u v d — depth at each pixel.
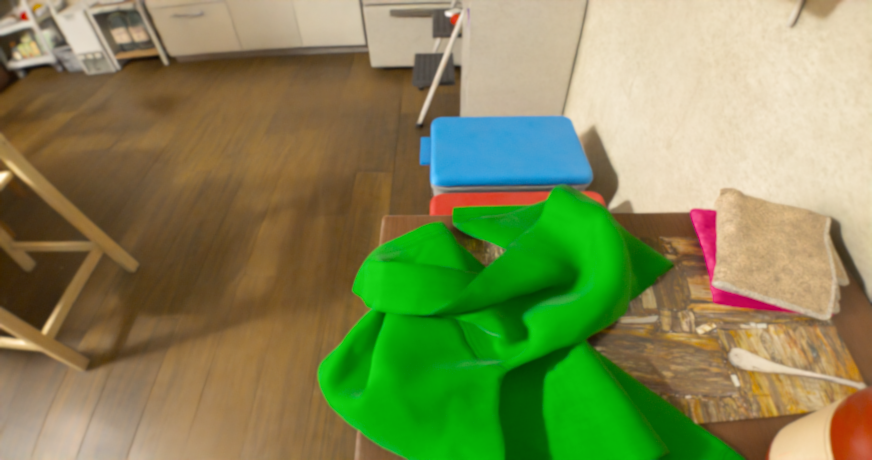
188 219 1.615
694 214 0.425
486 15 1.159
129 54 2.515
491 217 0.419
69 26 2.287
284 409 1.112
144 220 1.617
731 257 0.362
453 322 0.340
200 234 1.559
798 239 0.374
